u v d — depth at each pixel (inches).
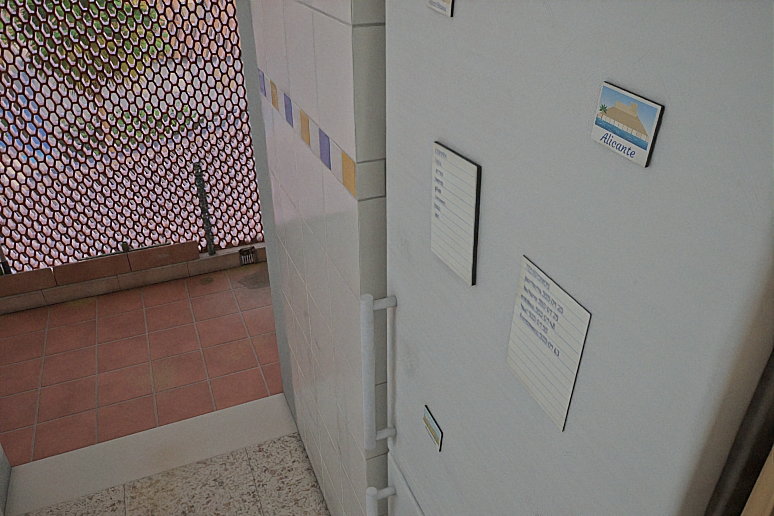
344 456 58.40
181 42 102.83
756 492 18.14
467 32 24.30
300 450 82.64
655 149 16.49
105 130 106.12
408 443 42.62
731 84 14.00
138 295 116.02
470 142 25.86
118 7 97.21
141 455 82.12
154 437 84.88
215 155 114.54
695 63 14.78
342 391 53.46
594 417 21.55
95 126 103.89
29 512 74.52
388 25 31.38
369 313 38.29
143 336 104.92
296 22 43.20
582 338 21.12
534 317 23.75
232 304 113.10
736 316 15.23
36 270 109.59
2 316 110.41
